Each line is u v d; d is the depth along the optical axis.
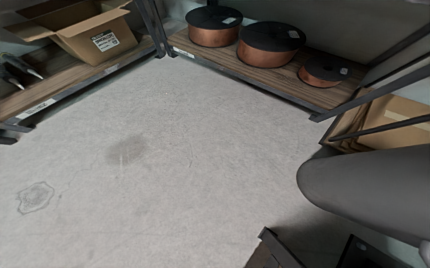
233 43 0.714
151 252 0.423
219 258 0.416
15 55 0.673
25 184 0.515
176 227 0.452
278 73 0.616
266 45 0.549
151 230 0.449
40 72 0.625
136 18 0.929
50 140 0.596
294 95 0.570
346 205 0.323
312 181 0.428
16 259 0.417
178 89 0.727
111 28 0.587
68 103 0.688
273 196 0.493
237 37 0.730
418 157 0.228
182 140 0.594
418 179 0.210
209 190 0.503
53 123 0.635
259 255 0.419
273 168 0.538
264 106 0.674
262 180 0.518
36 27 0.495
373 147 0.495
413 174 0.218
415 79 0.325
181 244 0.432
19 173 0.533
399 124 0.340
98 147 0.581
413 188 0.212
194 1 0.842
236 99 0.695
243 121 0.636
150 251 0.424
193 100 0.693
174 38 0.742
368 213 0.279
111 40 0.617
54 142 0.592
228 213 0.470
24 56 0.678
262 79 0.599
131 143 0.588
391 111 0.566
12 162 0.553
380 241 0.433
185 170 0.536
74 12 0.591
